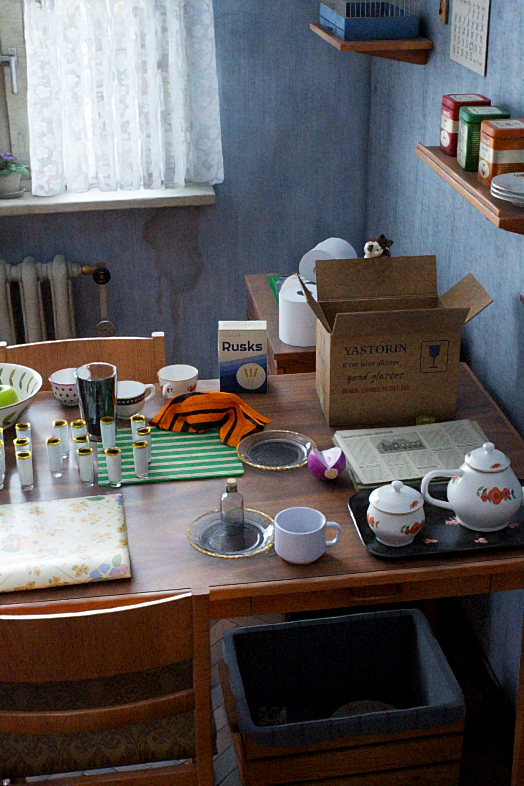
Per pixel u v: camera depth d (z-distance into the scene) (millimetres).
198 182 3494
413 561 1858
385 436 2214
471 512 1901
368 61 3405
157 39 3060
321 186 3555
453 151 2293
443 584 1929
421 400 2299
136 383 2367
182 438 2253
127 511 2011
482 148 2087
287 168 3514
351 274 2382
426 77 2833
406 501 1861
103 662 1659
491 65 2352
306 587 1816
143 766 2462
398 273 2391
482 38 2378
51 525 1964
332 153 3514
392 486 1873
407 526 1858
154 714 1762
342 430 2241
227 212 3548
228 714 2331
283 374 2598
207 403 2270
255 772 2273
